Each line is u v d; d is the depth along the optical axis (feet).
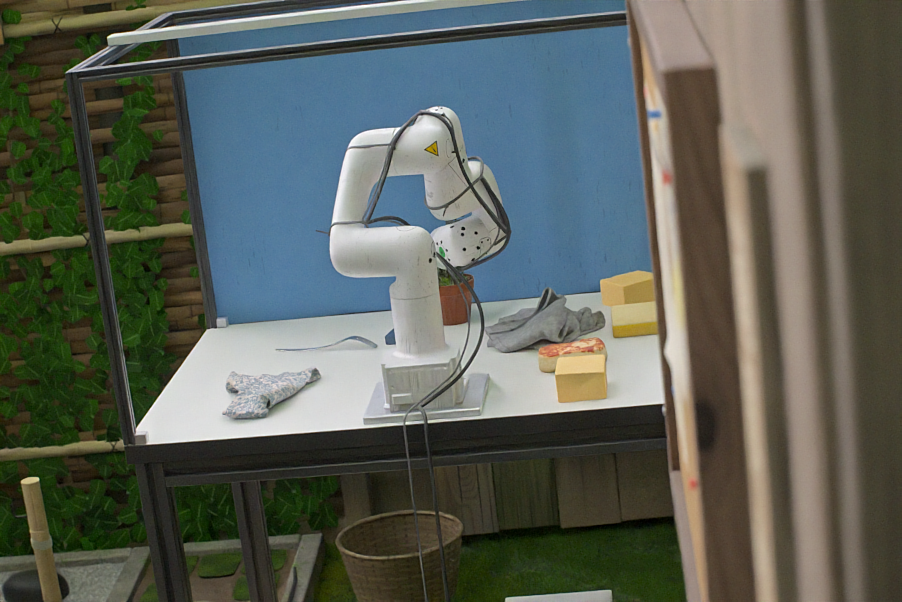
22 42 16.400
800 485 2.858
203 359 12.517
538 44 12.604
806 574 2.881
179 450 11.006
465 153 11.597
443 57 12.695
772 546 3.016
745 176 2.880
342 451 10.957
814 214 2.507
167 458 11.025
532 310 12.465
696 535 5.422
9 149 16.719
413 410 10.922
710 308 3.909
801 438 2.775
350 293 13.148
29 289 16.915
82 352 17.197
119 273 16.851
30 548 17.532
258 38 12.746
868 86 2.363
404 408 10.931
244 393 11.466
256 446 10.959
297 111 12.850
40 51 16.483
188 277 16.929
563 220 12.887
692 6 4.463
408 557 15.547
